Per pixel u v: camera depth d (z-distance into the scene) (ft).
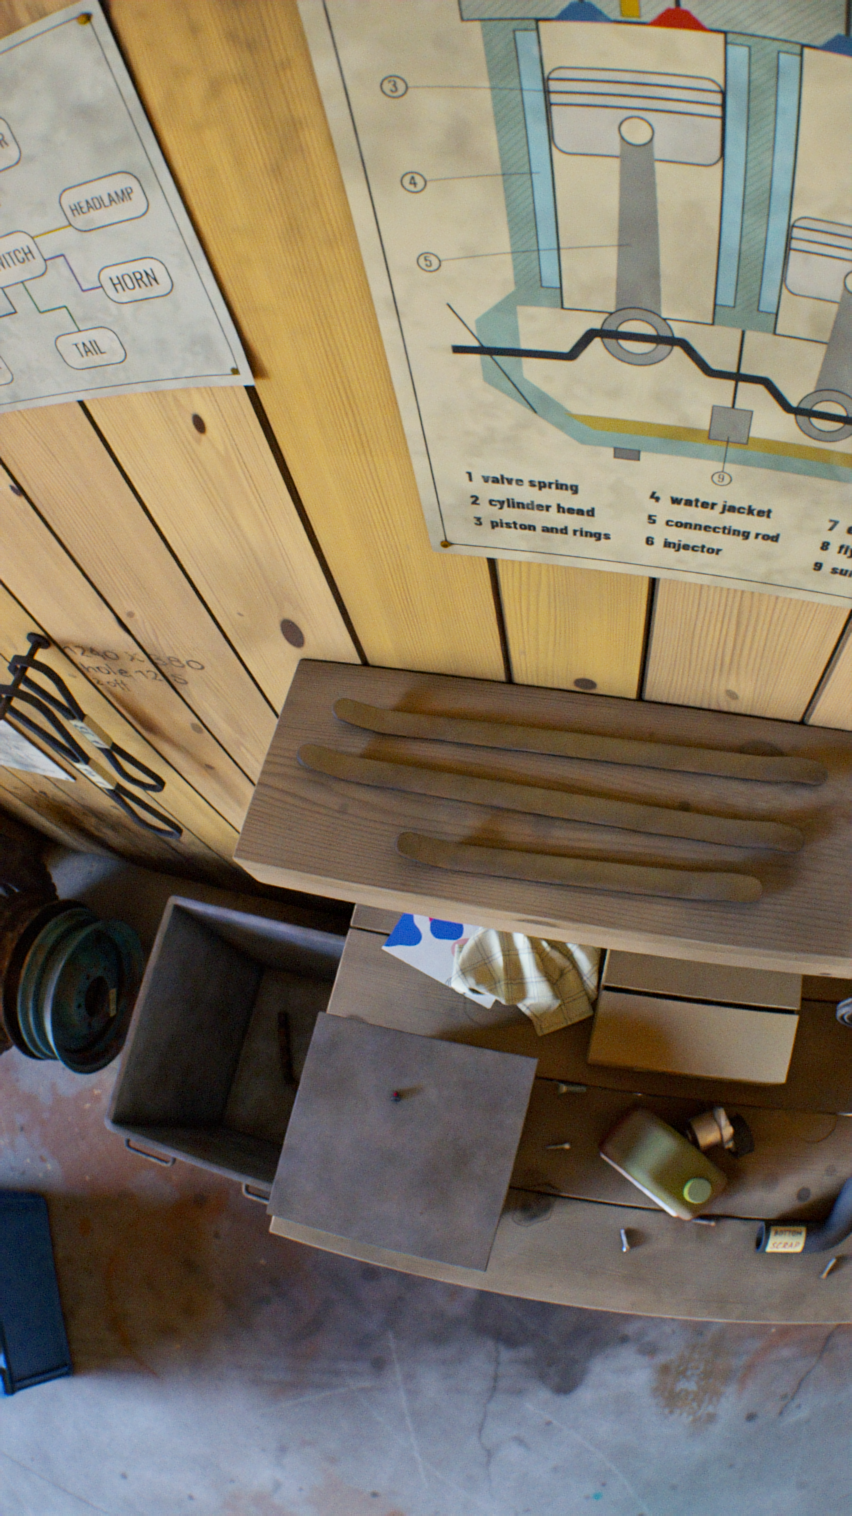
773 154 0.884
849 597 1.773
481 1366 4.798
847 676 2.069
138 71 0.938
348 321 1.442
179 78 0.955
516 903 2.251
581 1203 3.033
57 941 5.639
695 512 1.681
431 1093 2.859
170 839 5.830
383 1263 3.024
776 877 2.148
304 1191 2.737
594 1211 3.005
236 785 4.231
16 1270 5.034
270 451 1.845
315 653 2.714
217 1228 5.620
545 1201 3.064
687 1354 4.566
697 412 1.424
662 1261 2.836
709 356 1.292
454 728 2.507
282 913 6.856
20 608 2.921
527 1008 3.470
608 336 1.320
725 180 0.957
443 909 2.371
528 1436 4.413
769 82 0.771
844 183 0.883
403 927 3.756
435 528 1.972
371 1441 4.538
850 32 0.639
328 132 1.048
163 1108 5.065
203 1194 5.775
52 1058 5.718
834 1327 4.390
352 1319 5.127
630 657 2.291
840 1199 2.723
